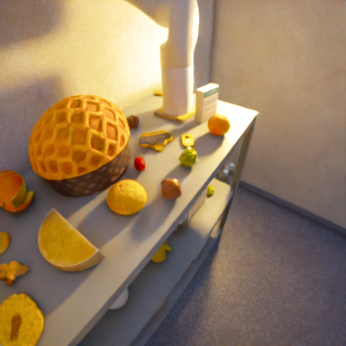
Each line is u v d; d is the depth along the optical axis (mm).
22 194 347
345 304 804
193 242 708
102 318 503
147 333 734
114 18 462
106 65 523
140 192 338
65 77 434
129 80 627
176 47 425
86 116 310
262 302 898
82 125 301
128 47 557
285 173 1204
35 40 325
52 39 357
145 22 559
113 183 388
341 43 607
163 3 363
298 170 1130
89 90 514
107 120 332
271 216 1307
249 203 1398
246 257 1101
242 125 550
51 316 204
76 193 352
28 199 348
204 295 950
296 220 1269
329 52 663
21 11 267
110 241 298
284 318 818
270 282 976
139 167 397
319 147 960
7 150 374
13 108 352
